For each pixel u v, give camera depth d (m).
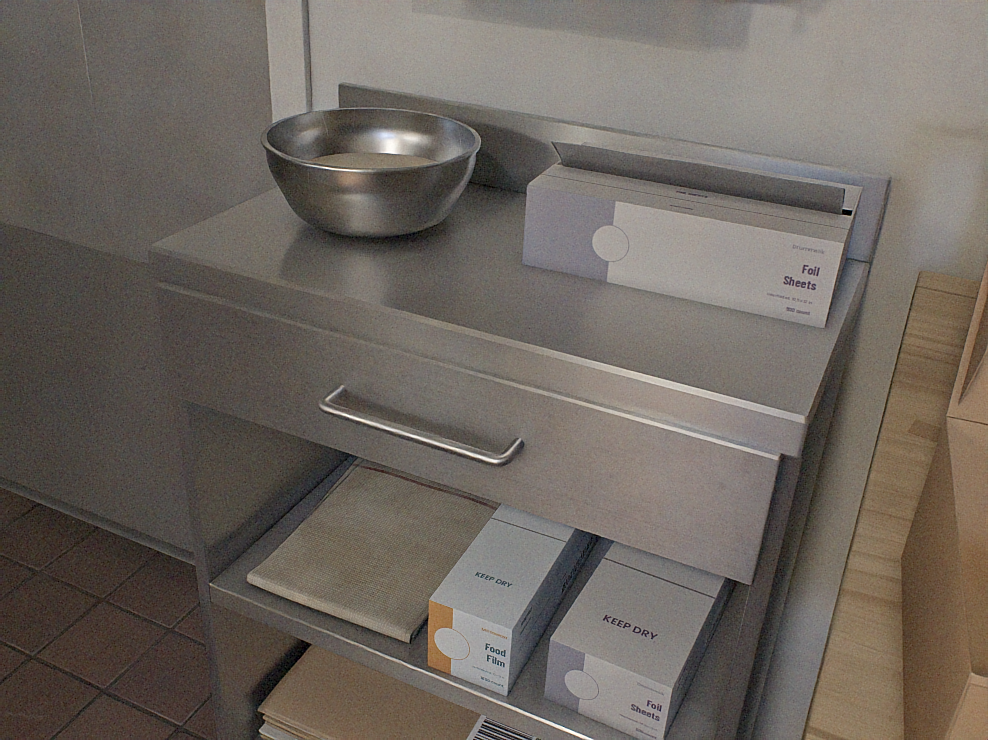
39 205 1.662
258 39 1.329
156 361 1.697
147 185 1.533
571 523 0.861
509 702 1.033
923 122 0.957
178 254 0.946
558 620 1.142
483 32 1.115
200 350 0.974
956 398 0.544
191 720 1.573
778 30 0.979
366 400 0.905
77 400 1.842
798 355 0.819
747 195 0.911
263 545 1.234
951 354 0.833
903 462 0.686
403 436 0.850
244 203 1.071
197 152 1.460
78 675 1.644
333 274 0.919
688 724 1.019
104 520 1.991
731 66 1.013
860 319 1.066
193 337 0.971
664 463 0.792
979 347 0.519
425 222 0.972
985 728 0.387
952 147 0.955
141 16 1.399
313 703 1.331
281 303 0.911
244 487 1.188
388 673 1.092
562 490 0.850
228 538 1.185
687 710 1.035
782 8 0.969
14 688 1.612
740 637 0.859
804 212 0.889
